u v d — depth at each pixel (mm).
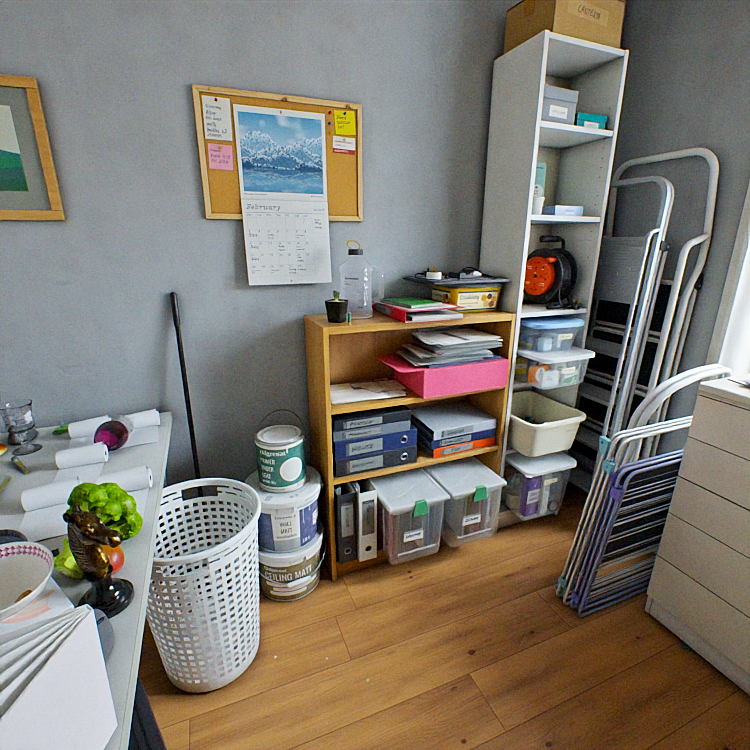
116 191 1322
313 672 1354
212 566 1129
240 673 1330
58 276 1328
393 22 1479
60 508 978
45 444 1292
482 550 1899
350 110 1501
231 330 1576
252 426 1715
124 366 1475
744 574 1222
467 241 1841
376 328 1471
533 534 2003
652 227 1826
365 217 1643
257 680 1327
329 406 1488
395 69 1527
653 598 1508
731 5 1461
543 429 1776
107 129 1268
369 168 1595
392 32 1487
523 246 1606
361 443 1601
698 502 1325
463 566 1805
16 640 431
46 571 688
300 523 1538
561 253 1822
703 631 1351
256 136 1412
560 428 1819
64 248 1313
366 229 1658
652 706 1246
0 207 1219
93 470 1143
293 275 1566
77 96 1220
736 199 1524
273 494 1524
